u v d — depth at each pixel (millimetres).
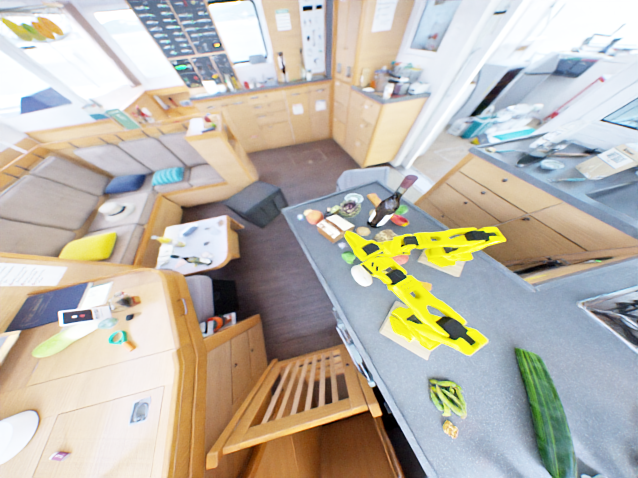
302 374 813
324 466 1072
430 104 1472
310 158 2533
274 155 2666
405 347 389
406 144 1908
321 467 1071
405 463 703
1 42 1043
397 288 249
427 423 326
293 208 707
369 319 441
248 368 833
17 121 1300
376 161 2149
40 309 640
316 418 518
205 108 2021
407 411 338
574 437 304
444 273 500
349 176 971
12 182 1147
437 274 500
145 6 1389
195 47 1664
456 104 1708
